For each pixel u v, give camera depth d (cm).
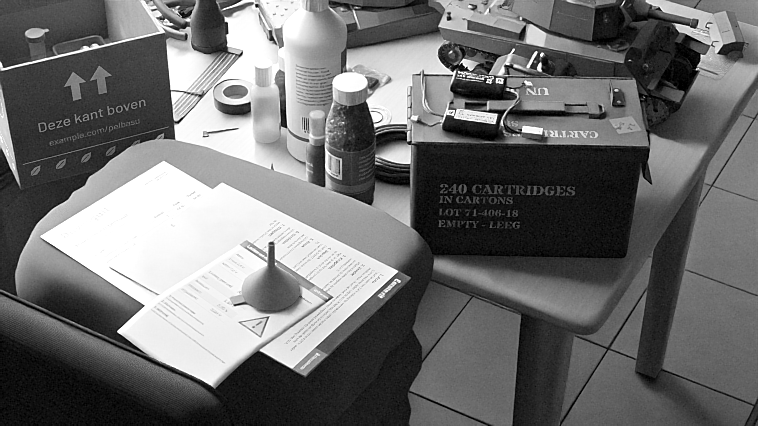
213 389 148.6
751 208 317.7
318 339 164.0
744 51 229.7
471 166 180.9
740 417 269.8
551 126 181.3
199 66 224.6
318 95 197.7
